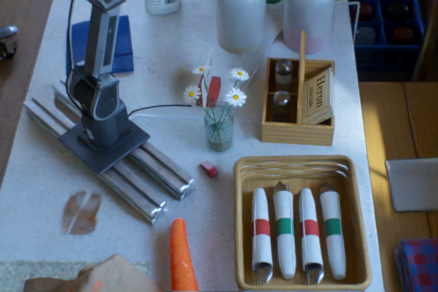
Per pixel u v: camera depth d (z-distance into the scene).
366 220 1.394
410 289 1.568
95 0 1.239
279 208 1.373
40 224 1.411
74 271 1.337
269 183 1.451
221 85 1.638
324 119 1.496
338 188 1.438
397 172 1.829
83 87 1.374
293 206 1.414
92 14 1.280
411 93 2.012
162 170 1.436
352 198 1.377
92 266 1.260
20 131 1.568
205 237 1.380
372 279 1.312
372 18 2.482
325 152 1.504
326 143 1.507
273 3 1.783
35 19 2.938
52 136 1.552
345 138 1.527
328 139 1.496
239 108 1.591
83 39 1.722
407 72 2.330
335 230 1.336
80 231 1.398
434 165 1.833
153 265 1.345
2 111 2.616
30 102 1.567
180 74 1.665
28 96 1.635
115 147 1.470
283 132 1.494
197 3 1.826
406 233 1.721
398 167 1.835
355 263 1.328
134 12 1.811
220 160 1.499
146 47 1.727
